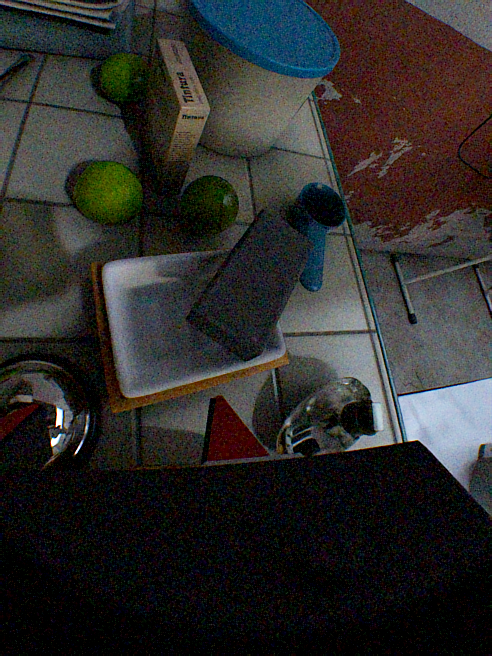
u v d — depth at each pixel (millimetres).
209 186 271
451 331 1671
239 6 283
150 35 407
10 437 79
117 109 335
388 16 635
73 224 266
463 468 508
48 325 227
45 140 288
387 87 801
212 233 291
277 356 235
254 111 311
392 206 1328
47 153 283
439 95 836
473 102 866
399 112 880
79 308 241
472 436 544
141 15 419
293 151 413
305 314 316
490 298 1937
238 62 268
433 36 681
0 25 287
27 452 85
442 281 1814
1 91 276
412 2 610
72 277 248
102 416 214
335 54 307
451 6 619
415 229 1546
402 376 1425
